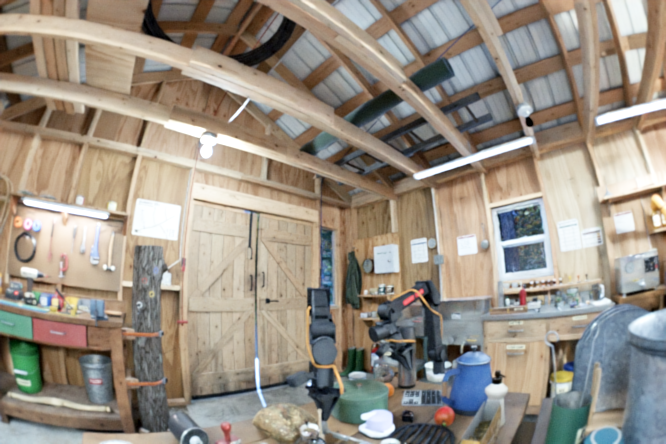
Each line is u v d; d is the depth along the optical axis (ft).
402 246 10.777
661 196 3.254
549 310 4.811
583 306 4.125
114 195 6.114
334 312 11.457
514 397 2.159
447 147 8.926
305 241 11.024
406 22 5.860
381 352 2.888
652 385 0.478
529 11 4.006
